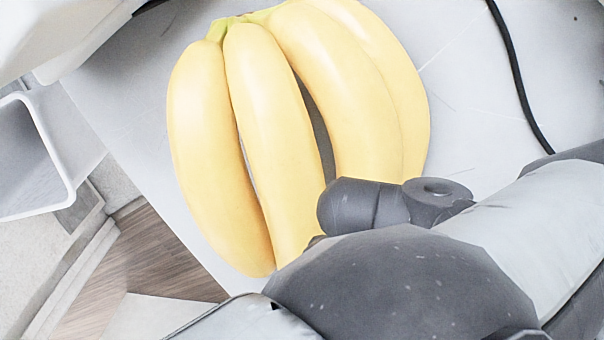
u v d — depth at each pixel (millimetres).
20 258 1104
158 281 1721
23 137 1142
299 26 198
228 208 216
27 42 140
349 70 198
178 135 200
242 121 196
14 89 1277
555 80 238
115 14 214
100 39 240
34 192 1053
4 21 130
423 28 239
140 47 271
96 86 291
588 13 210
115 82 287
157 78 281
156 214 1534
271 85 190
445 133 270
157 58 274
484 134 266
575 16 214
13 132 1103
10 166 1079
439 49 244
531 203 54
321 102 206
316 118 280
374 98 202
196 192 210
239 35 196
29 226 1180
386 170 213
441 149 276
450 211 129
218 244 233
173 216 340
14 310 1011
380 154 208
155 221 1552
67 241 1303
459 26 234
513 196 58
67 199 899
